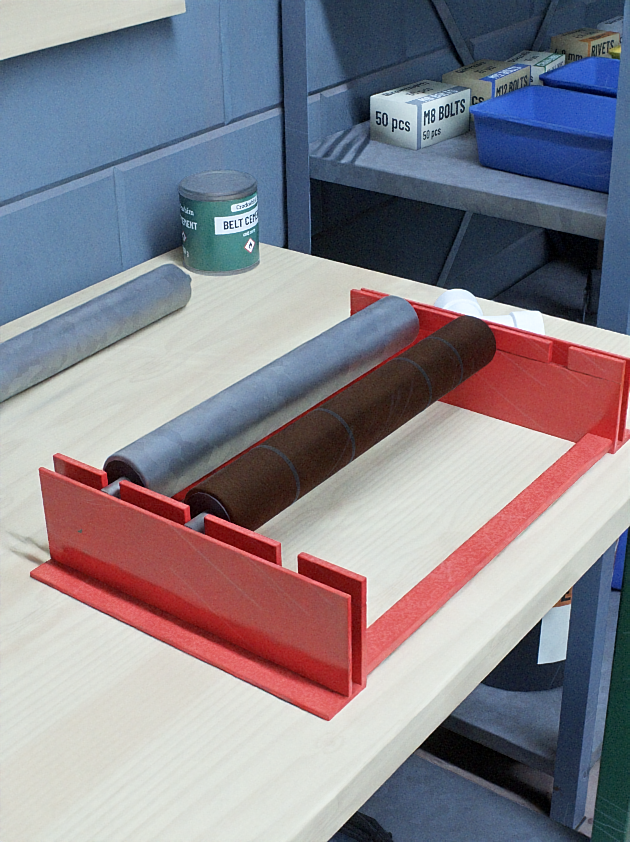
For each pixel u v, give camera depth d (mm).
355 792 803
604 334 1353
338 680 849
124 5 1394
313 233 1855
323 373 1087
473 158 1684
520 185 1583
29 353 1240
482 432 1172
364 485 1095
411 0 1889
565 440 1156
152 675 881
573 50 2078
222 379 1276
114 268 1539
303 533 1032
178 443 967
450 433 1172
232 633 897
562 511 1053
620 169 1448
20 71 1343
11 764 806
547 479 1071
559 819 1911
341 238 1912
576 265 2461
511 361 1158
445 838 1631
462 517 1048
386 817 1664
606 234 1490
